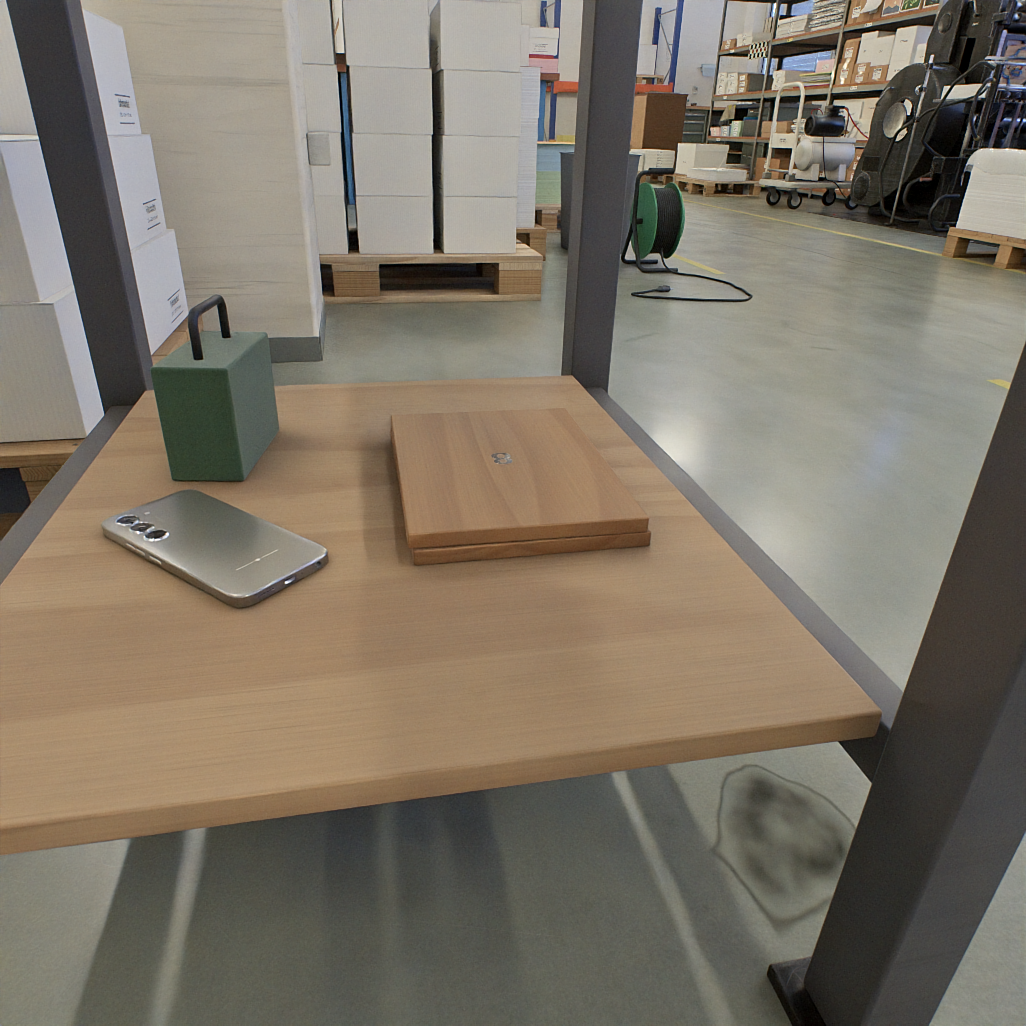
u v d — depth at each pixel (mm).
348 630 436
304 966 497
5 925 518
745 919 534
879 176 4930
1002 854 367
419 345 1928
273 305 1703
